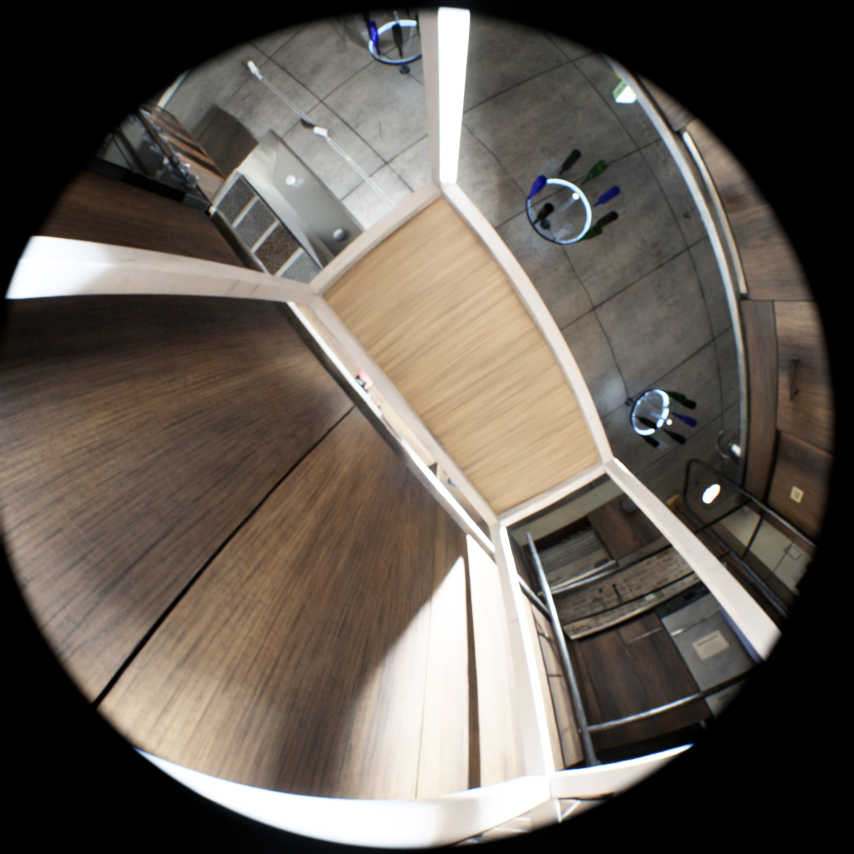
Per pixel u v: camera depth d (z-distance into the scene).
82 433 0.138
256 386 0.399
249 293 0.351
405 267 0.538
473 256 0.509
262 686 0.157
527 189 1.676
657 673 0.785
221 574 0.201
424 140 1.570
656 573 1.588
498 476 0.748
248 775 0.087
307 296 0.526
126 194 0.245
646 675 0.820
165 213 0.337
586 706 0.839
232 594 0.197
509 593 0.538
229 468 0.280
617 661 1.007
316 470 0.424
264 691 0.154
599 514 2.312
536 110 1.269
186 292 0.236
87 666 0.065
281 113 1.441
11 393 0.083
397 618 0.363
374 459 0.616
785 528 0.456
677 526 0.363
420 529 0.606
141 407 0.205
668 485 2.764
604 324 2.104
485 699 0.372
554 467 0.713
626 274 1.843
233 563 0.219
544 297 2.106
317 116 1.475
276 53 1.042
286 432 0.409
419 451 1.900
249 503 0.280
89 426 0.146
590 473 0.667
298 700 0.170
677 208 1.393
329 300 0.589
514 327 0.567
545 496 0.729
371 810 0.069
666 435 2.469
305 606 0.257
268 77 1.200
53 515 0.094
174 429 0.234
